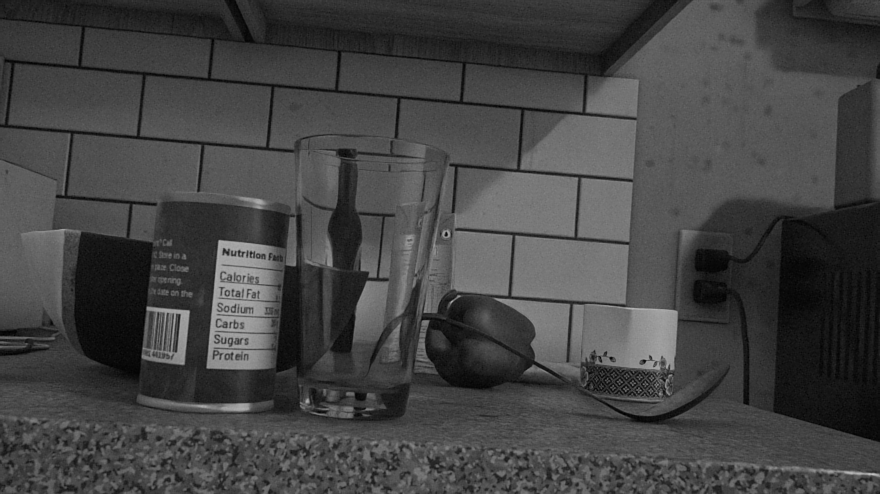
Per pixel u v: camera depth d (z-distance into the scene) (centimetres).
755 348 107.3
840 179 92.4
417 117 105.3
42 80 102.3
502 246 105.0
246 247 44.7
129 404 44.7
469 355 65.8
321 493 39.2
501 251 105.0
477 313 66.5
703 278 106.9
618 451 41.4
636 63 108.7
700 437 48.8
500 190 105.5
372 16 99.4
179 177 102.7
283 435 39.4
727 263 103.7
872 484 41.2
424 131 105.3
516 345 68.2
